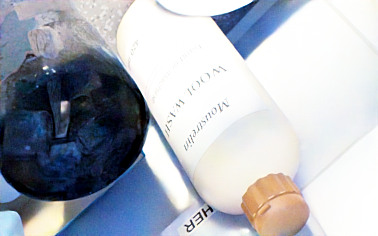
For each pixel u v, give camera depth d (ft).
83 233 2.042
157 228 1.848
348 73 1.598
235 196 1.381
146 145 1.979
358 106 1.552
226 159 1.359
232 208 1.414
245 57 1.830
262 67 1.779
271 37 1.791
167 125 1.538
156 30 1.628
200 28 1.567
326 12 1.696
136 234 1.893
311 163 1.588
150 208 1.889
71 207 1.934
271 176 1.329
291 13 1.771
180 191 1.834
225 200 1.397
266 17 1.824
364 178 1.486
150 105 1.620
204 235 1.574
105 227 1.986
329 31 1.672
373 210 1.449
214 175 1.379
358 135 1.529
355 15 1.636
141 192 1.932
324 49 1.665
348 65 1.605
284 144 1.351
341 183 1.520
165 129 1.554
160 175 1.903
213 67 1.479
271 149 1.342
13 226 0.931
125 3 1.730
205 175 1.401
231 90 1.424
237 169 1.351
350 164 1.520
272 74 1.749
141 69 1.644
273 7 1.819
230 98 1.413
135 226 1.906
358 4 1.640
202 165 1.413
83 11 1.714
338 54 1.633
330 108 1.600
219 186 1.380
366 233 1.443
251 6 1.835
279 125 1.357
